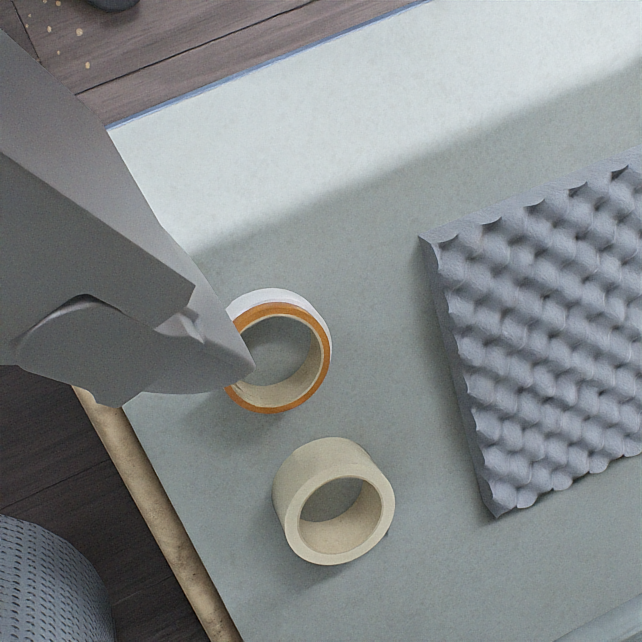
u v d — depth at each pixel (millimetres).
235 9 772
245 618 785
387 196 671
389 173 664
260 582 774
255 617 788
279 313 638
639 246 737
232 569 759
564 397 764
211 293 115
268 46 793
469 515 825
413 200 679
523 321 722
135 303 83
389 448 764
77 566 938
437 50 639
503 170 695
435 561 834
